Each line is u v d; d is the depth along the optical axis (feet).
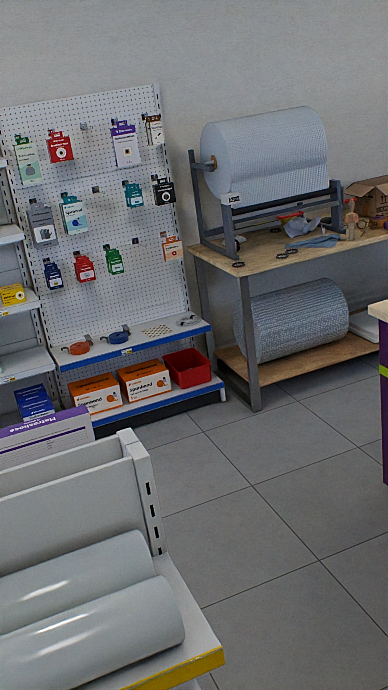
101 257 12.729
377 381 13.154
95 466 4.269
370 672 7.185
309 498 10.067
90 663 3.292
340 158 14.155
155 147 12.448
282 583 8.549
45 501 3.880
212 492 10.535
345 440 11.383
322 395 12.934
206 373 12.985
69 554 3.851
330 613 7.997
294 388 13.352
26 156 11.163
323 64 13.346
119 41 11.791
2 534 3.845
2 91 11.350
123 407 12.589
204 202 13.333
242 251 12.576
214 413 12.857
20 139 11.120
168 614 3.419
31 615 3.612
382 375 9.021
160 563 4.194
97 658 3.301
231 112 12.955
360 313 14.596
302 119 12.107
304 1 12.798
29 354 12.471
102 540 4.112
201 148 12.620
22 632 3.344
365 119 14.083
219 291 14.086
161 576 3.583
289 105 13.353
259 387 12.485
